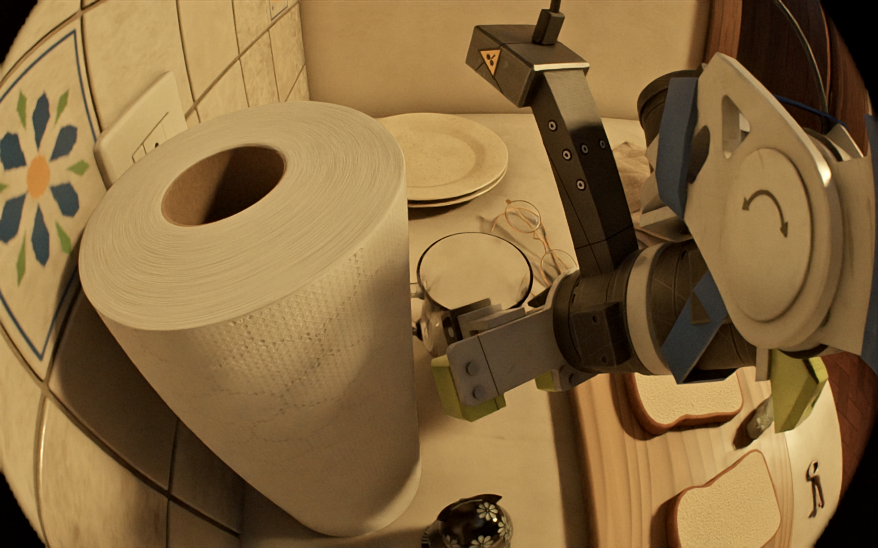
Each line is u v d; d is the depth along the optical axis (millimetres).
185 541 157
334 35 545
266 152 132
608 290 173
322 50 559
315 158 123
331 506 179
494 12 539
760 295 68
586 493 250
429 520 252
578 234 187
